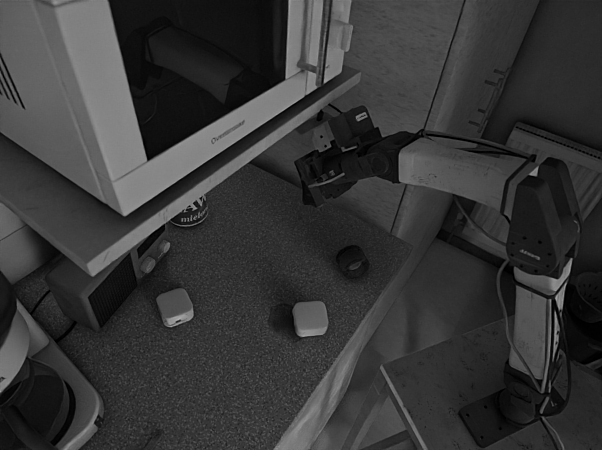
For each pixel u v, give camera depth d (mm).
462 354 789
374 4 733
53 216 445
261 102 542
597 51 1344
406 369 762
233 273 854
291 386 693
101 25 313
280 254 898
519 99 1582
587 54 1366
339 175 724
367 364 1690
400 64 770
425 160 579
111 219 447
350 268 852
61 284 649
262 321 778
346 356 1050
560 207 507
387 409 1563
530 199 467
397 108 828
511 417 682
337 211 1005
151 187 443
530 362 599
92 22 306
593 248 1744
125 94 361
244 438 630
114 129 369
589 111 1461
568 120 1520
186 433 630
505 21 948
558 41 1395
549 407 712
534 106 1564
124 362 705
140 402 659
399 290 1796
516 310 583
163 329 755
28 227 777
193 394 674
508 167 512
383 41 763
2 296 416
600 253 1737
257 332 761
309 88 631
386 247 930
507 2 862
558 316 511
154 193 451
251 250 901
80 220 443
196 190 498
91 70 324
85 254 411
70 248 415
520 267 518
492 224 1871
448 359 780
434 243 2196
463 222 1996
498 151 616
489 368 771
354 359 1251
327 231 955
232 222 959
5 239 747
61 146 422
